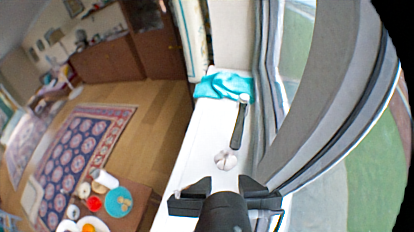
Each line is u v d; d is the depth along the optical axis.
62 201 1.339
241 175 0.233
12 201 1.497
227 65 0.622
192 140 0.456
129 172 1.410
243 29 0.448
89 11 1.671
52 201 1.360
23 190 1.590
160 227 0.327
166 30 1.442
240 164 0.376
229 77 0.545
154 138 1.584
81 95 2.699
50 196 1.409
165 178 1.298
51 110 2.621
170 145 1.489
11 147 2.694
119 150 1.598
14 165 2.093
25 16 1.116
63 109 2.614
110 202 0.698
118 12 1.673
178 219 0.331
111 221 0.661
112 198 0.714
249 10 0.369
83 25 1.944
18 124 3.513
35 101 2.461
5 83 2.433
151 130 1.659
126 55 1.902
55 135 2.129
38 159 1.918
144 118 1.796
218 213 0.114
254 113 0.459
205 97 0.552
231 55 0.571
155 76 2.123
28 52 2.834
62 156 1.768
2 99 3.980
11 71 2.575
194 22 0.422
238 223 0.097
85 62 2.202
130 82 2.409
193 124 0.489
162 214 0.346
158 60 1.860
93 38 2.060
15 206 1.416
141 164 1.434
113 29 1.815
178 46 0.799
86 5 1.558
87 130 1.935
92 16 1.759
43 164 1.790
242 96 0.261
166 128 1.627
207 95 0.542
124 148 1.598
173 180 0.395
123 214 0.654
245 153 0.390
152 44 1.660
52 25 1.931
